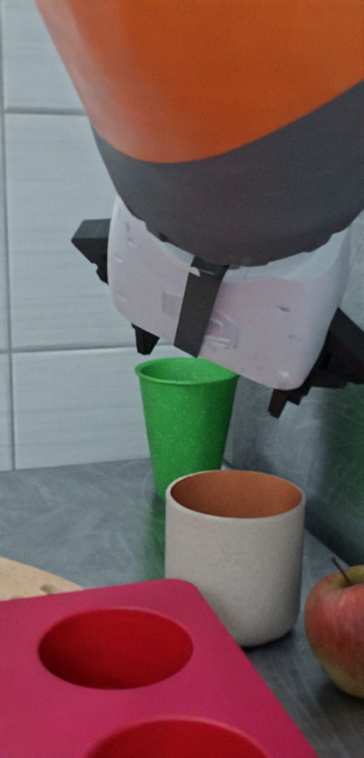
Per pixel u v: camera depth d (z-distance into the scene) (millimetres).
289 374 393
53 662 422
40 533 641
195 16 170
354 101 195
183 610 435
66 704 359
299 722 429
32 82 722
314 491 671
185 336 398
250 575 475
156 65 187
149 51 183
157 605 440
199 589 482
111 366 801
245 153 217
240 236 267
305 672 472
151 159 237
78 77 222
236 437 817
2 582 549
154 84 195
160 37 178
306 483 684
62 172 746
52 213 752
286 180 233
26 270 757
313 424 666
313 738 418
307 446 678
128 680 445
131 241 357
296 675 469
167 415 671
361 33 173
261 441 762
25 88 721
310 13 168
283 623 492
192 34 175
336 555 644
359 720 432
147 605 439
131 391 813
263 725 347
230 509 548
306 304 336
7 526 652
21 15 707
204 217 260
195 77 188
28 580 553
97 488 730
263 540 471
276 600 485
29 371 779
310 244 284
